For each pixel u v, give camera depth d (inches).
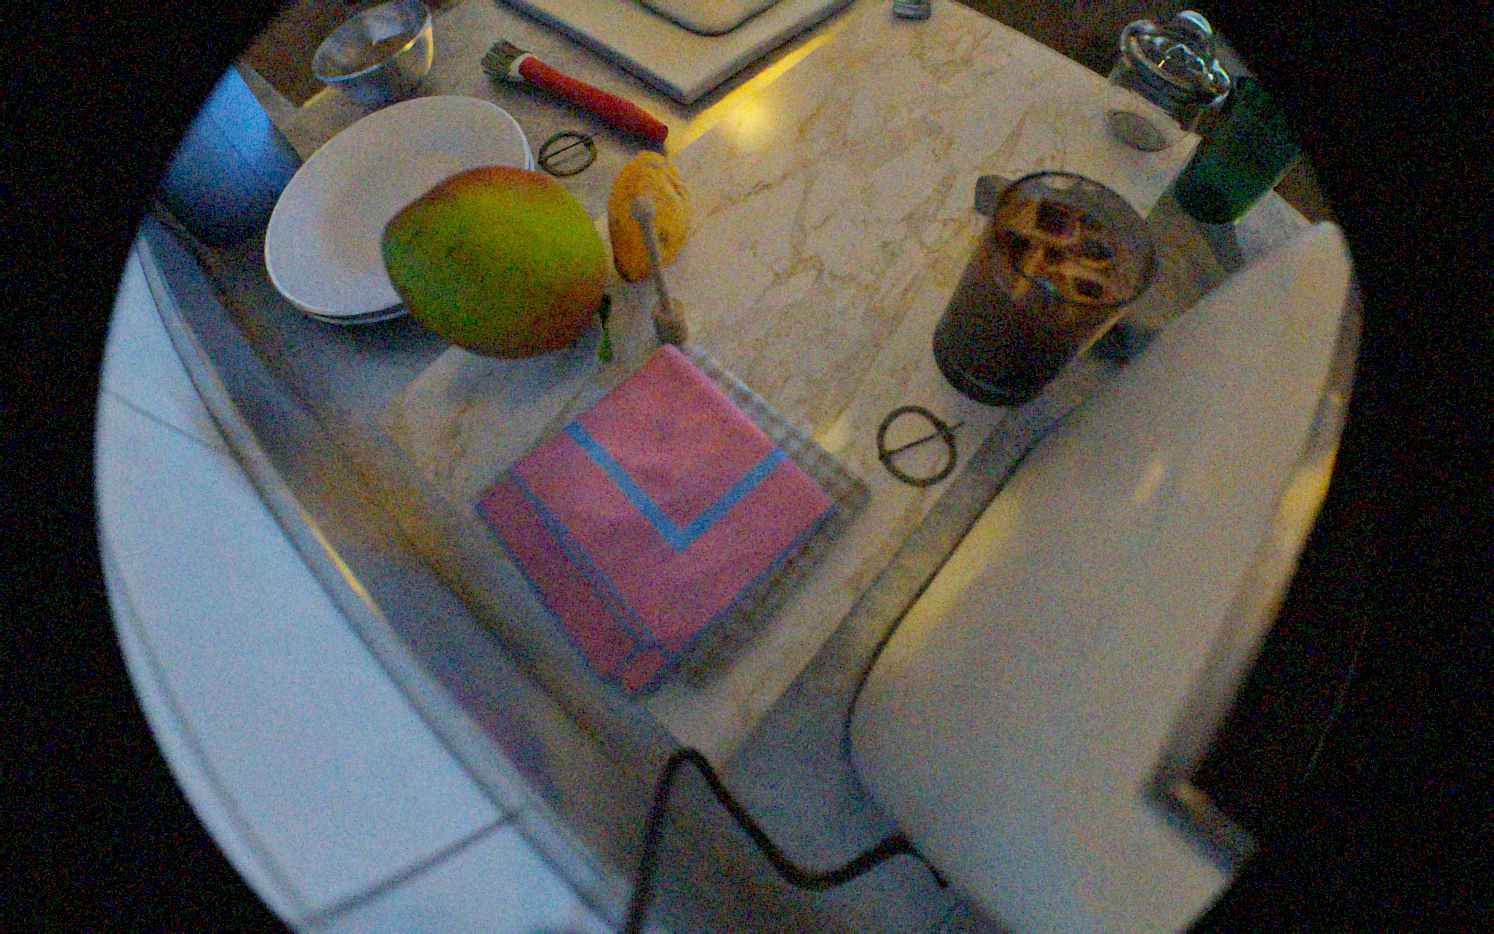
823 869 10.06
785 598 11.68
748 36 17.04
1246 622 4.22
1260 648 5.70
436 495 12.84
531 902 5.90
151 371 8.19
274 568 7.39
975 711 5.32
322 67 16.29
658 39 17.16
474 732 7.50
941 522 12.22
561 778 8.31
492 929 5.03
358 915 3.88
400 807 5.58
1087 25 47.54
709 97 16.94
